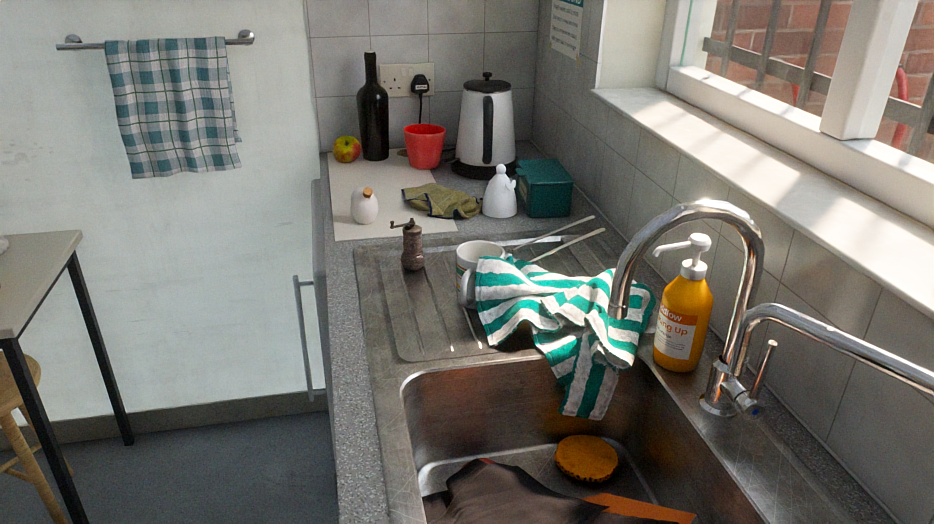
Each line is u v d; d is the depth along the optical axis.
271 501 1.889
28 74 1.579
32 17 1.524
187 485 1.938
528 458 1.040
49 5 1.520
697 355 0.943
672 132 1.155
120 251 1.833
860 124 0.933
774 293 0.903
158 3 1.564
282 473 1.983
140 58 1.545
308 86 1.726
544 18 1.713
